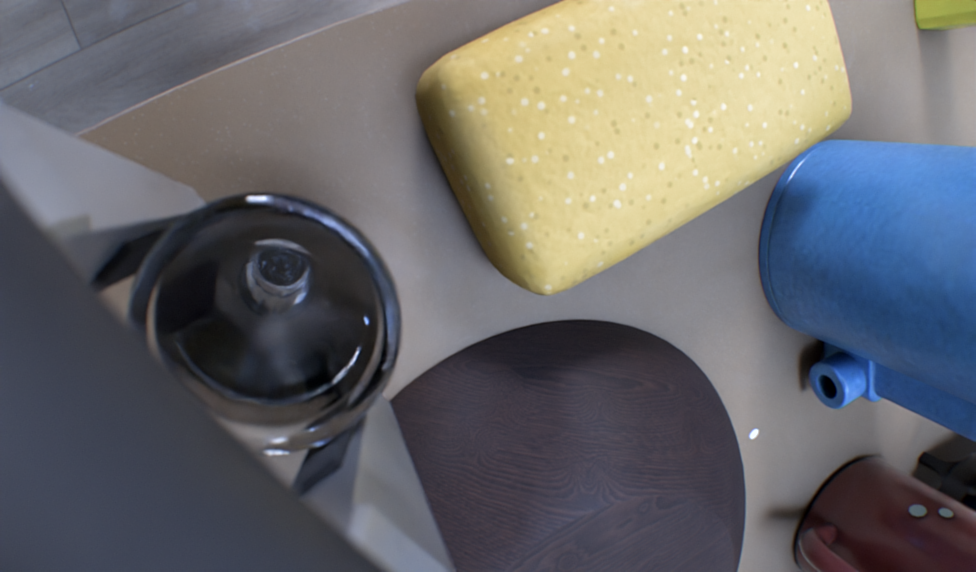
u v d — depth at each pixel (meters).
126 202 0.078
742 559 0.257
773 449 0.243
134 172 0.088
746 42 0.138
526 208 0.132
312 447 0.105
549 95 0.126
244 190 0.152
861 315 0.170
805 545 0.222
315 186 0.158
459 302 0.179
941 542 0.199
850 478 0.254
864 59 0.208
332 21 0.820
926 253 0.143
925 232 0.144
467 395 0.169
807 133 0.153
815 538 0.222
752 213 0.206
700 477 0.168
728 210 0.203
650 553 0.163
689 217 0.149
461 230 0.174
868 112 0.215
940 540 0.200
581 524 0.151
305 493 0.092
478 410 0.166
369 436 0.098
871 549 0.222
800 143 0.153
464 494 0.155
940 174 0.147
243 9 0.776
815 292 0.187
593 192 0.135
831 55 0.149
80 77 0.724
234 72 0.143
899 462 0.285
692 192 0.144
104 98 0.743
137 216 0.078
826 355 0.230
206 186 0.148
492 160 0.128
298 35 0.810
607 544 0.156
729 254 0.207
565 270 0.139
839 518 0.243
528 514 0.150
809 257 0.186
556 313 0.190
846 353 0.218
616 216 0.139
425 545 0.084
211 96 0.143
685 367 0.197
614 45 0.128
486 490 0.154
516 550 0.148
